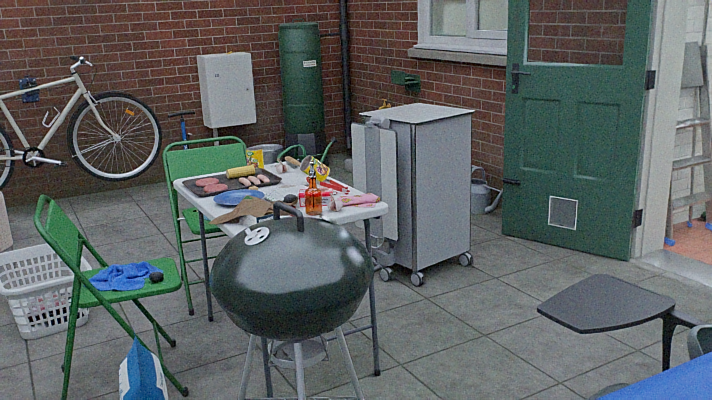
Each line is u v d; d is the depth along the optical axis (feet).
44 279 12.219
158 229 14.708
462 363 8.889
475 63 15.062
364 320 10.184
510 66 12.481
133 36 17.325
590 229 12.242
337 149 21.191
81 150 17.373
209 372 8.917
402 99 18.016
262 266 5.679
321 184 8.872
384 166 10.733
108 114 17.488
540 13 13.056
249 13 18.703
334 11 19.977
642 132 11.472
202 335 9.921
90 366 9.182
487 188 14.817
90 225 15.164
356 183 11.418
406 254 11.303
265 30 19.055
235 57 18.070
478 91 15.145
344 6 19.444
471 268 11.950
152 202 16.751
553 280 11.319
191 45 18.121
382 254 11.437
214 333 9.967
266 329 5.766
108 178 16.642
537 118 12.401
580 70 11.618
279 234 5.951
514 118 12.698
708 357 2.452
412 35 17.059
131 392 6.579
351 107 20.672
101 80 17.199
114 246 13.768
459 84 15.712
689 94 12.951
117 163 17.907
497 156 14.966
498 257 12.397
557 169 12.380
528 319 10.009
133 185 18.262
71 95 16.930
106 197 17.357
